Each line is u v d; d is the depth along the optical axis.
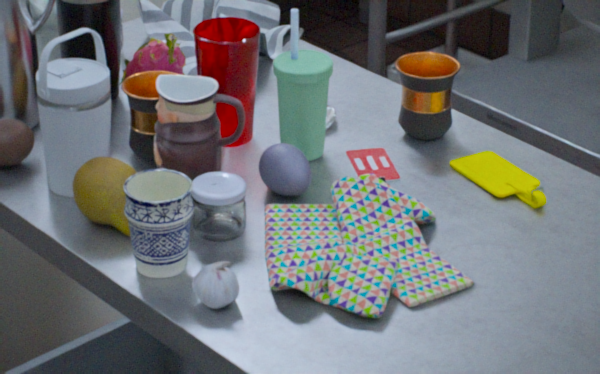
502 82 3.681
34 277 2.756
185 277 1.785
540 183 1.982
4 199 1.940
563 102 3.589
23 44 2.044
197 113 1.893
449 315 1.719
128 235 1.855
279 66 1.974
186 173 1.918
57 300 2.812
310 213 1.897
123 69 2.276
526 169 2.014
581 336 1.682
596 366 1.633
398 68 2.047
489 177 1.982
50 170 1.939
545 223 1.894
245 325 1.700
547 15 3.777
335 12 4.835
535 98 3.606
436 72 2.095
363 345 1.668
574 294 1.755
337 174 2.000
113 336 2.541
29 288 2.756
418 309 1.729
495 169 2.002
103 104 1.903
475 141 2.082
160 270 1.776
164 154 1.915
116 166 1.858
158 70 2.117
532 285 1.772
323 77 1.970
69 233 1.869
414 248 1.823
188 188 1.772
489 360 1.644
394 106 2.173
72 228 1.879
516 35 3.783
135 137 2.011
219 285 1.709
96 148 1.920
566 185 1.978
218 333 1.687
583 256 1.827
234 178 1.863
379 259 1.752
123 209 1.846
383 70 3.901
